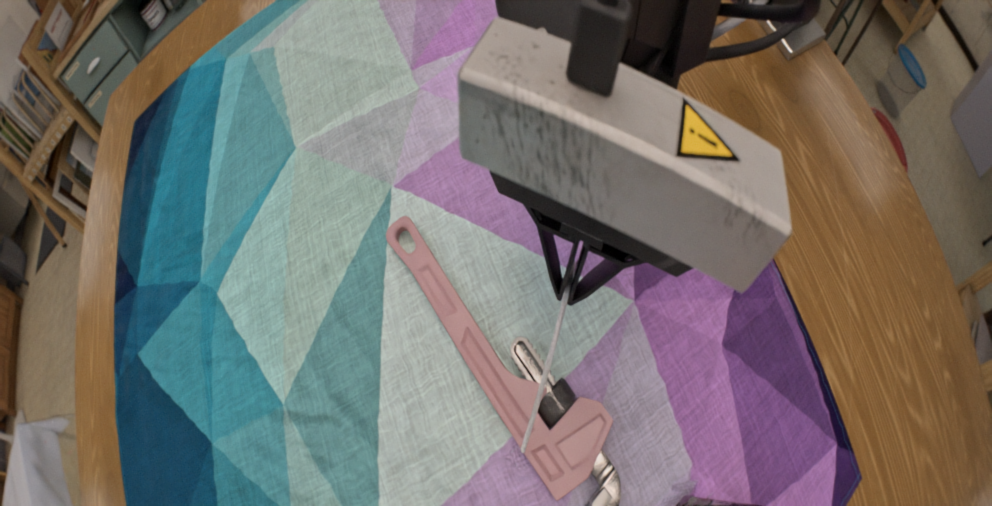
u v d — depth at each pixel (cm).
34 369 114.8
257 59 45.5
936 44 177.5
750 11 11.8
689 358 29.6
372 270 33.6
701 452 26.9
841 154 35.9
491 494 27.1
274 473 27.8
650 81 8.9
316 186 37.1
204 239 36.1
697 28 12.7
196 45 49.7
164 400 29.8
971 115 122.9
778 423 26.8
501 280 32.8
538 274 32.8
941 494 19.9
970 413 21.8
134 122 45.4
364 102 40.5
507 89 8.4
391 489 27.3
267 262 34.6
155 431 28.7
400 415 29.4
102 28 86.6
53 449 47.6
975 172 128.5
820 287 30.6
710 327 30.3
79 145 109.3
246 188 37.9
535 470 25.9
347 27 45.5
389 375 30.5
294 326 32.2
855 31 168.0
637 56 13.5
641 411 28.5
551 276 23.1
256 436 28.9
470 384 30.0
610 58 7.7
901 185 34.1
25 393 108.8
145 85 48.7
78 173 118.7
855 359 27.7
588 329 31.0
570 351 30.5
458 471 27.8
